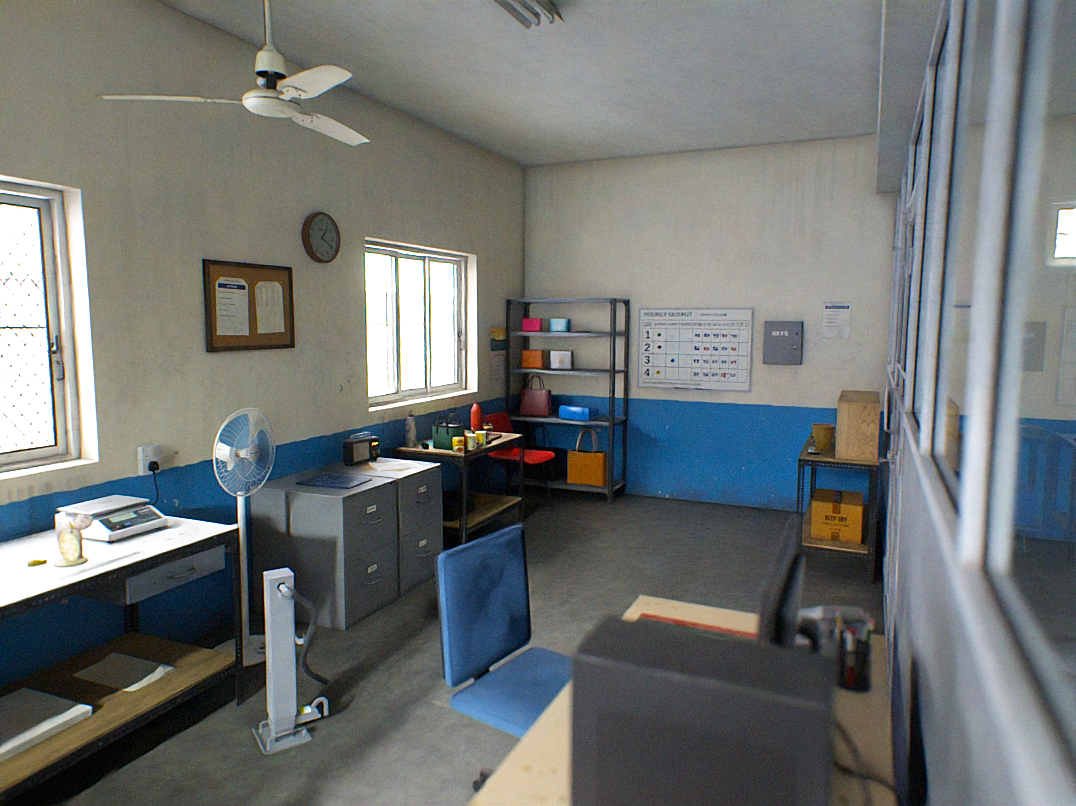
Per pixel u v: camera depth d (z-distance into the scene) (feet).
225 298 12.519
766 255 20.300
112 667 10.031
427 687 10.777
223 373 12.609
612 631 4.008
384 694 10.582
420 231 17.839
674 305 21.452
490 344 21.387
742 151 20.299
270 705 9.397
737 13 11.472
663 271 21.487
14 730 8.407
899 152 14.362
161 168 11.376
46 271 10.347
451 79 14.635
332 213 14.931
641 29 12.083
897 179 17.139
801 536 15.561
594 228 22.208
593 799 3.763
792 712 3.318
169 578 9.176
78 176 10.234
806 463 15.392
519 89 15.237
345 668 11.355
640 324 21.874
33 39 9.663
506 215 21.962
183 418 11.926
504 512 18.332
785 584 4.795
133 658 10.161
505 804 4.413
